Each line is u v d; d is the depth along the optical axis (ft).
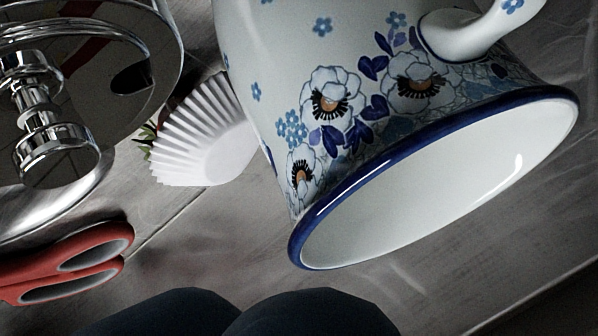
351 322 0.246
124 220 1.614
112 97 0.706
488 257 1.307
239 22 0.905
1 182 0.766
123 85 0.812
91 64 0.653
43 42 0.607
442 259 1.352
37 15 0.593
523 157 0.997
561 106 0.870
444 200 1.050
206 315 0.356
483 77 0.801
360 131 0.793
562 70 1.249
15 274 1.497
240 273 1.599
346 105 0.810
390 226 1.043
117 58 0.662
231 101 1.230
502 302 1.292
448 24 0.793
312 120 0.831
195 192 1.652
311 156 0.829
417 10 0.837
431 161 1.053
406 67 0.804
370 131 0.787
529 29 1.280
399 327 1.395
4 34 0.595
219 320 0.358
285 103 0.857
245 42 0.898
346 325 0.244
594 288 1.311
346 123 0.805
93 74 0.665
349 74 0.816
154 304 0.359
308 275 1.506
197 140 1.207
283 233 1.542
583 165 1.227
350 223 1.018
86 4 0.605
